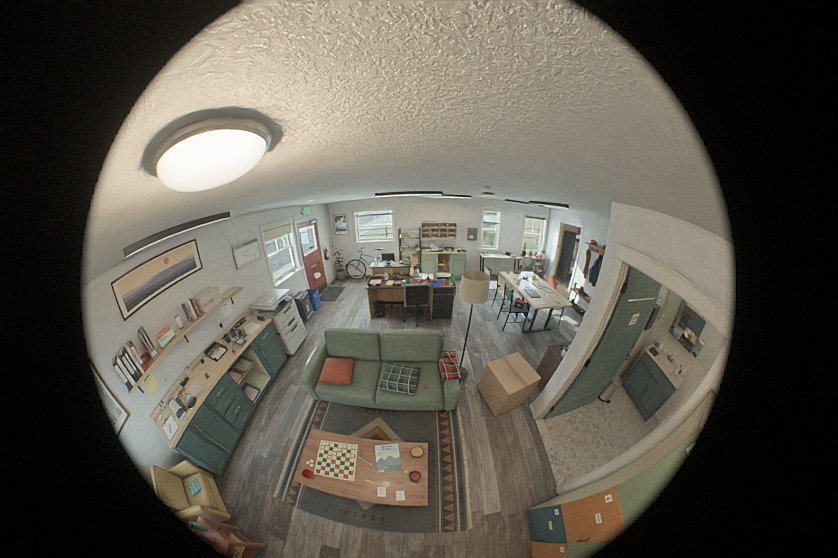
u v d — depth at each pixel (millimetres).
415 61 125
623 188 375
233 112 118
